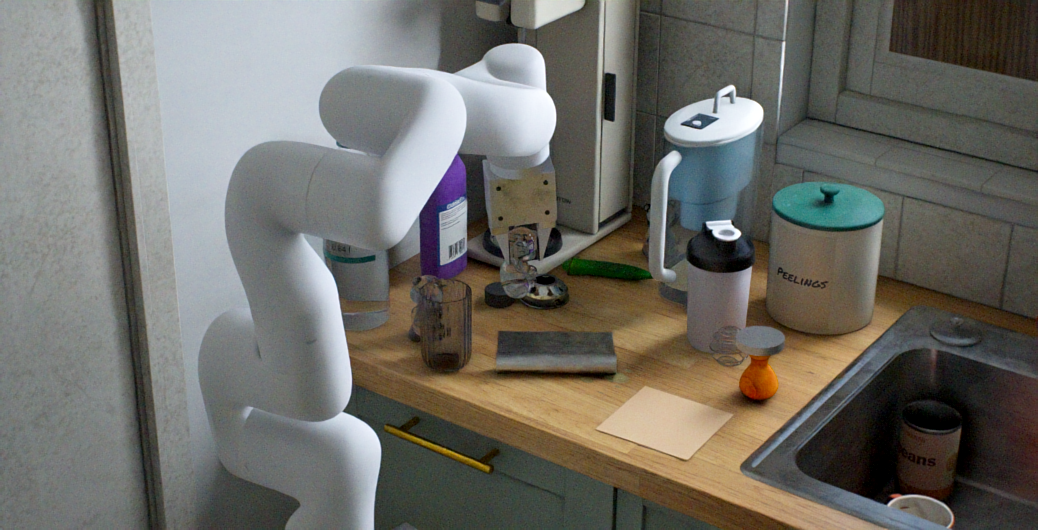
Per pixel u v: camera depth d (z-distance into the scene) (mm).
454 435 2114
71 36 1769
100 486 1980
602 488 1992
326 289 1570
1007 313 2233
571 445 1942
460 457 2058
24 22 1714
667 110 2446
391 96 1585
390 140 1591
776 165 2368
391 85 1591
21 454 1863
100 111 1830
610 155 2385
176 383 2019
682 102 2425
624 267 2309
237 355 1628
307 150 1554
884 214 2152
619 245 2418
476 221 2492
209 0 1922
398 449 2199
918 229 2269
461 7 2328
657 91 2447
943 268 2267
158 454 2023
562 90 2345
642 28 2421
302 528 1696
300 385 1601
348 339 2158
